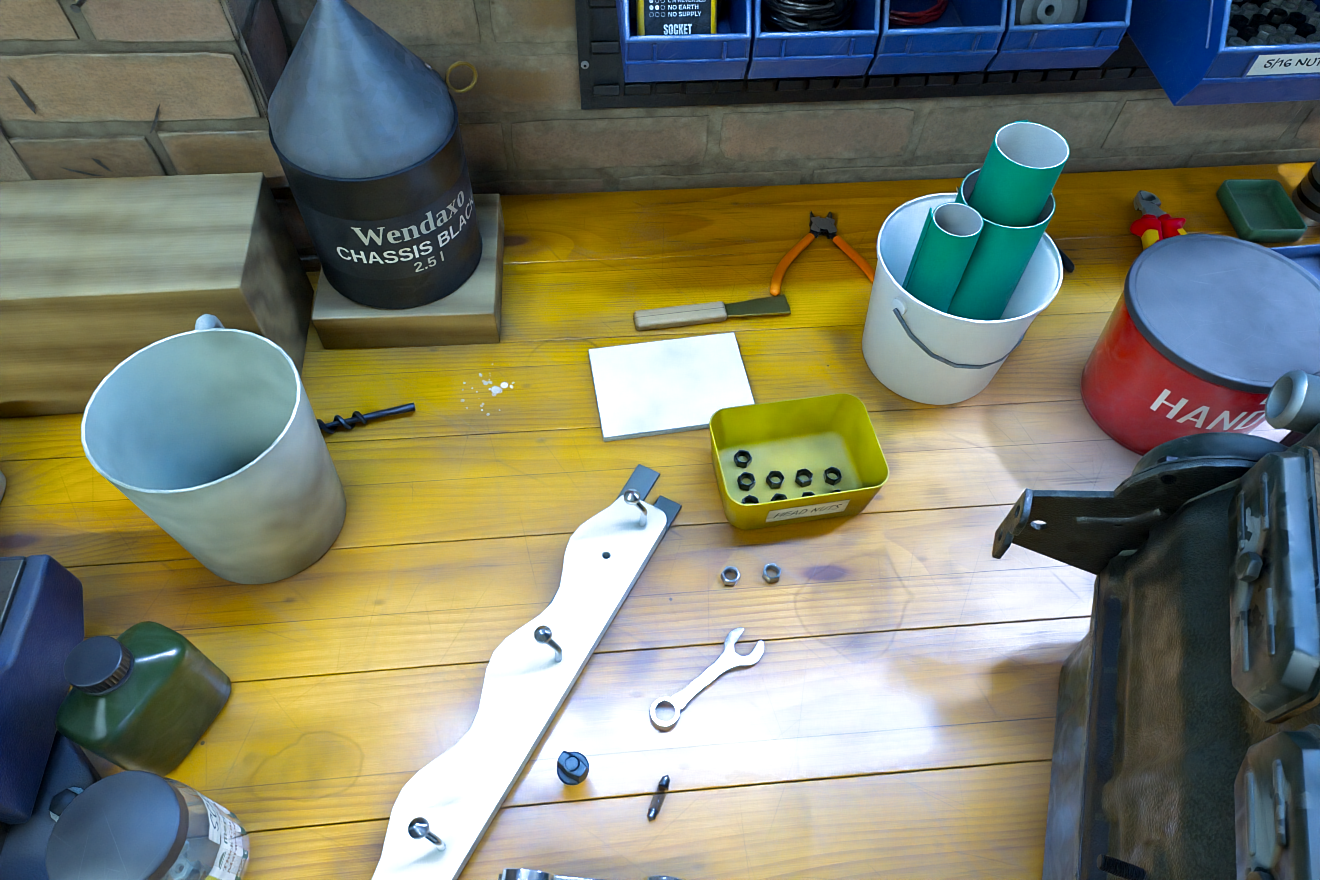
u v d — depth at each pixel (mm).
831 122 976
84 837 521
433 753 663
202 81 754
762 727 681
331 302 850
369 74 696
